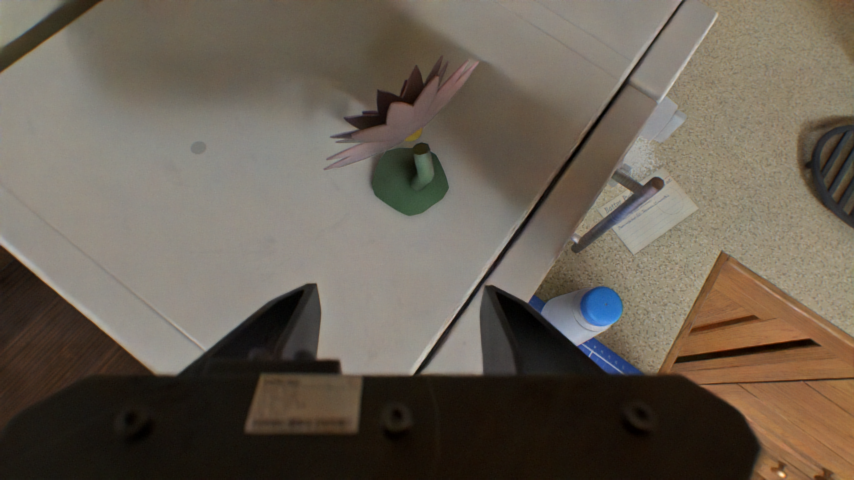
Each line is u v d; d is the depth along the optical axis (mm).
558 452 67
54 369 390
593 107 324
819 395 755
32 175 269
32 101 284
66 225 261
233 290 259
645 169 630
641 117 328
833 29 754
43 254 255
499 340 121
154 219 267
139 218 267
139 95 292
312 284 140
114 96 290
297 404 70
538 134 312
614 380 77
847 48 743
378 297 266
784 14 754
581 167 310
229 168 282
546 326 127
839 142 659
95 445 64
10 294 406
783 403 845
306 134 295
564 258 577
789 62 721
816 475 944
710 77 695
